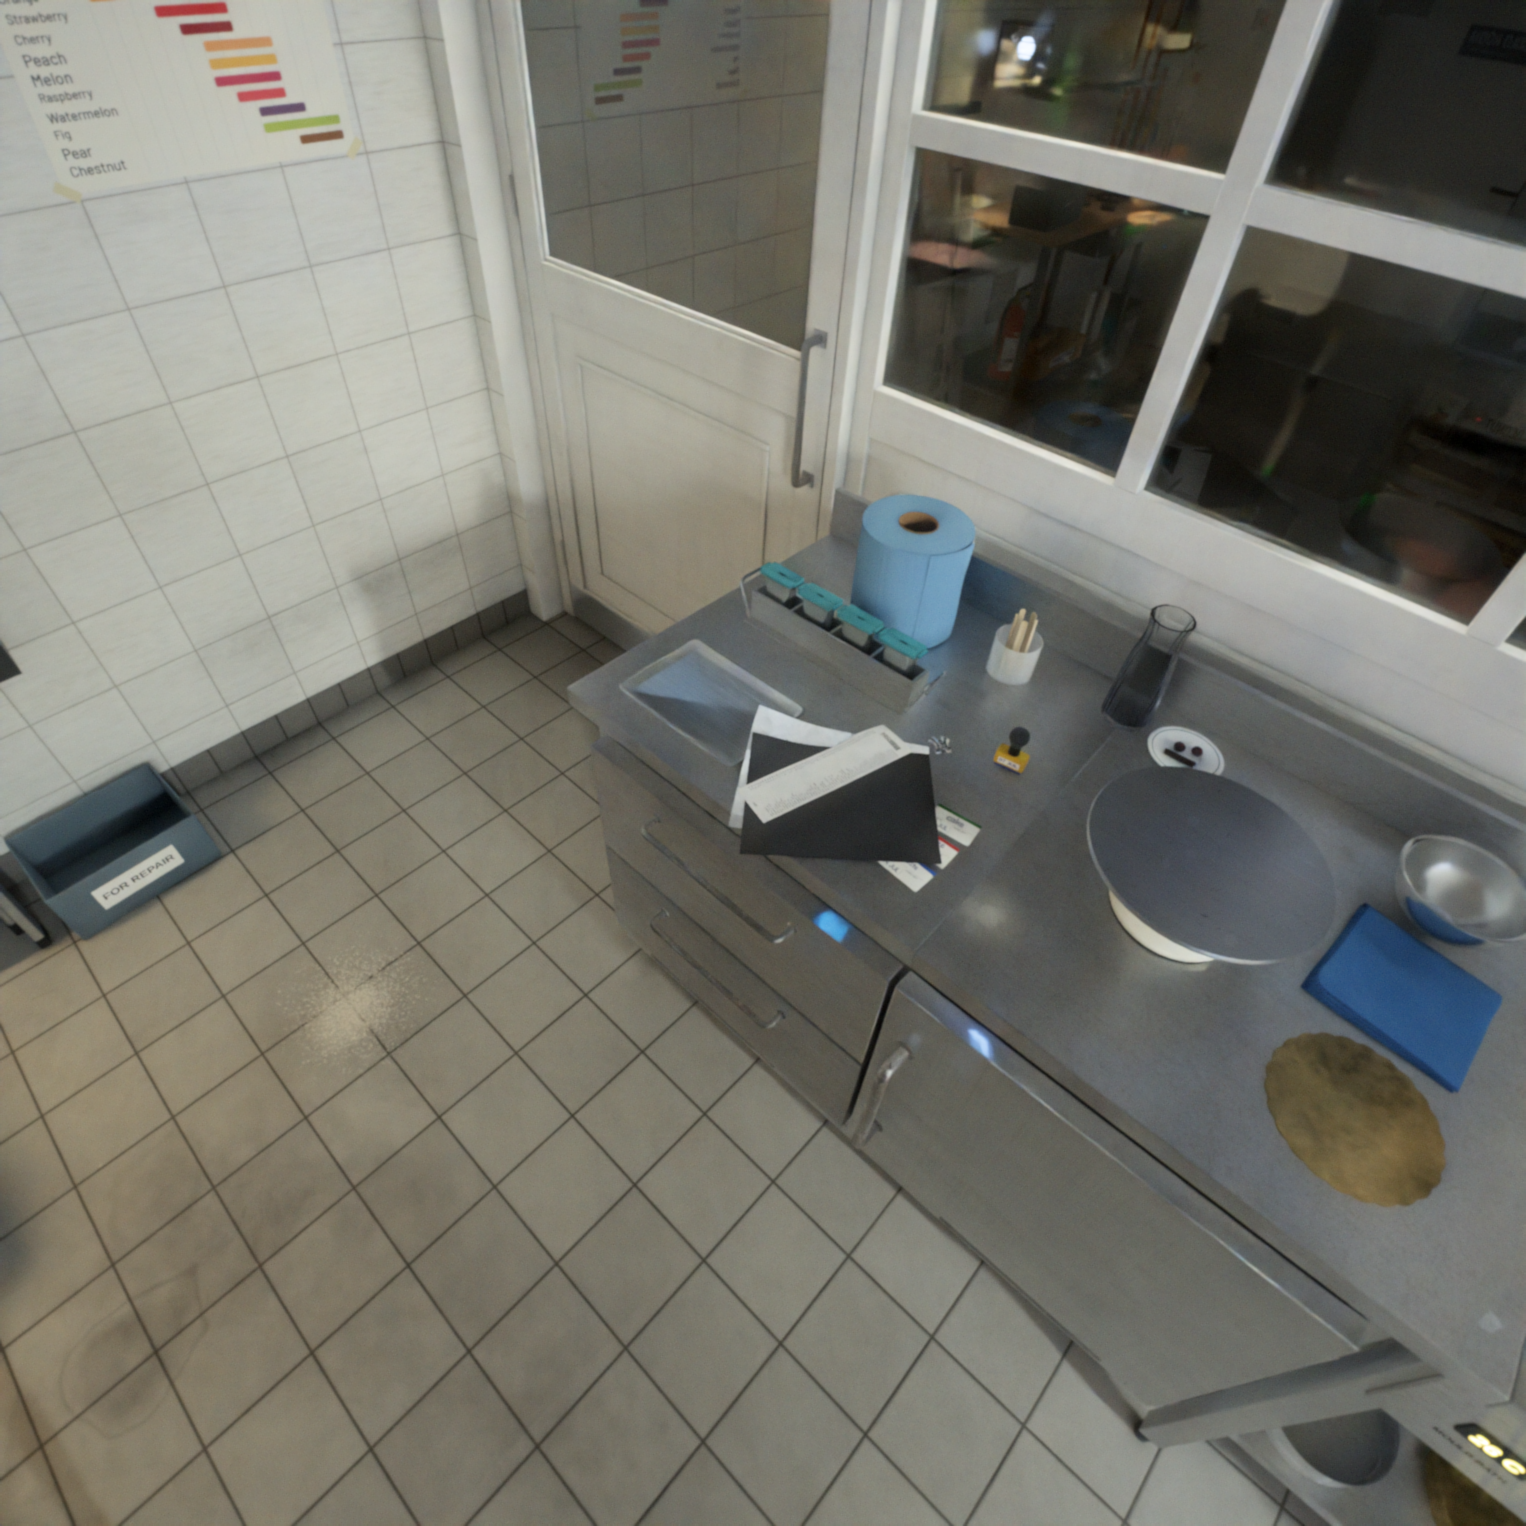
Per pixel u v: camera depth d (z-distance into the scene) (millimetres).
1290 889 994
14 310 1533
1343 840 1208
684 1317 1521
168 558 1978
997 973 1036
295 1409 1394
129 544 1898
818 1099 1551
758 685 1375
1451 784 1281
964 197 3209
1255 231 4390
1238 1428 1145
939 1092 1204
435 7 1725
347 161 1817
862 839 1172
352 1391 1417
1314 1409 992
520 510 2621
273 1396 1404
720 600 1546
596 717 1346
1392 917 1116
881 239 1456
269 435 2005
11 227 1468
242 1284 1518
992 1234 1335
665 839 1409
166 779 2260
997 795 1241
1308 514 1246
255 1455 1346
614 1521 1315
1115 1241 1081
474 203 1996
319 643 2404
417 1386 1427
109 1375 1408
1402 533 1799
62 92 1422
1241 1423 1132
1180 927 950
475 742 2507
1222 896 983
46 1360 1415
